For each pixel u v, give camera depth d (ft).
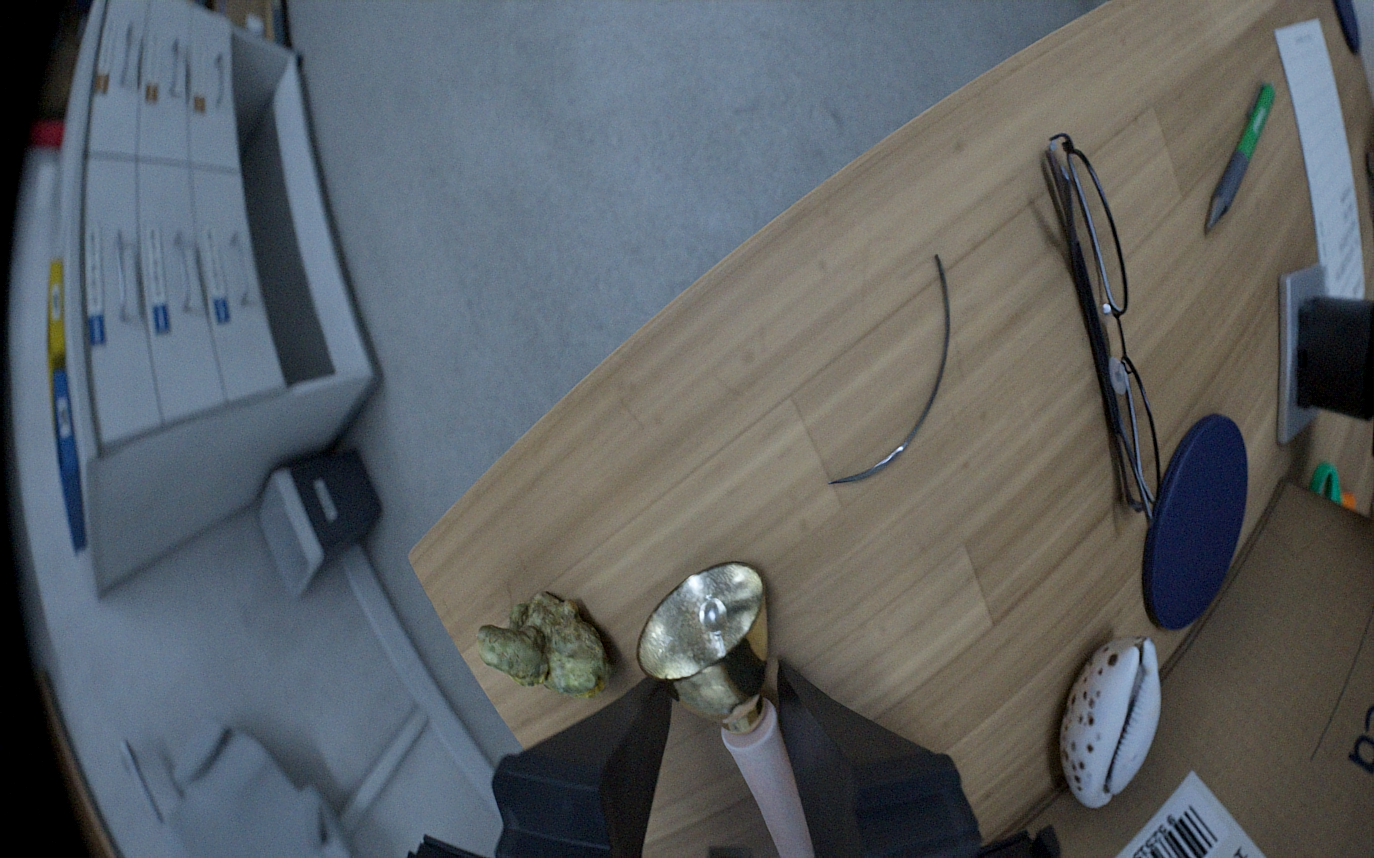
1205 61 0.495
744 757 0.473
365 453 3.300
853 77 3.182
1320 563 0.427
